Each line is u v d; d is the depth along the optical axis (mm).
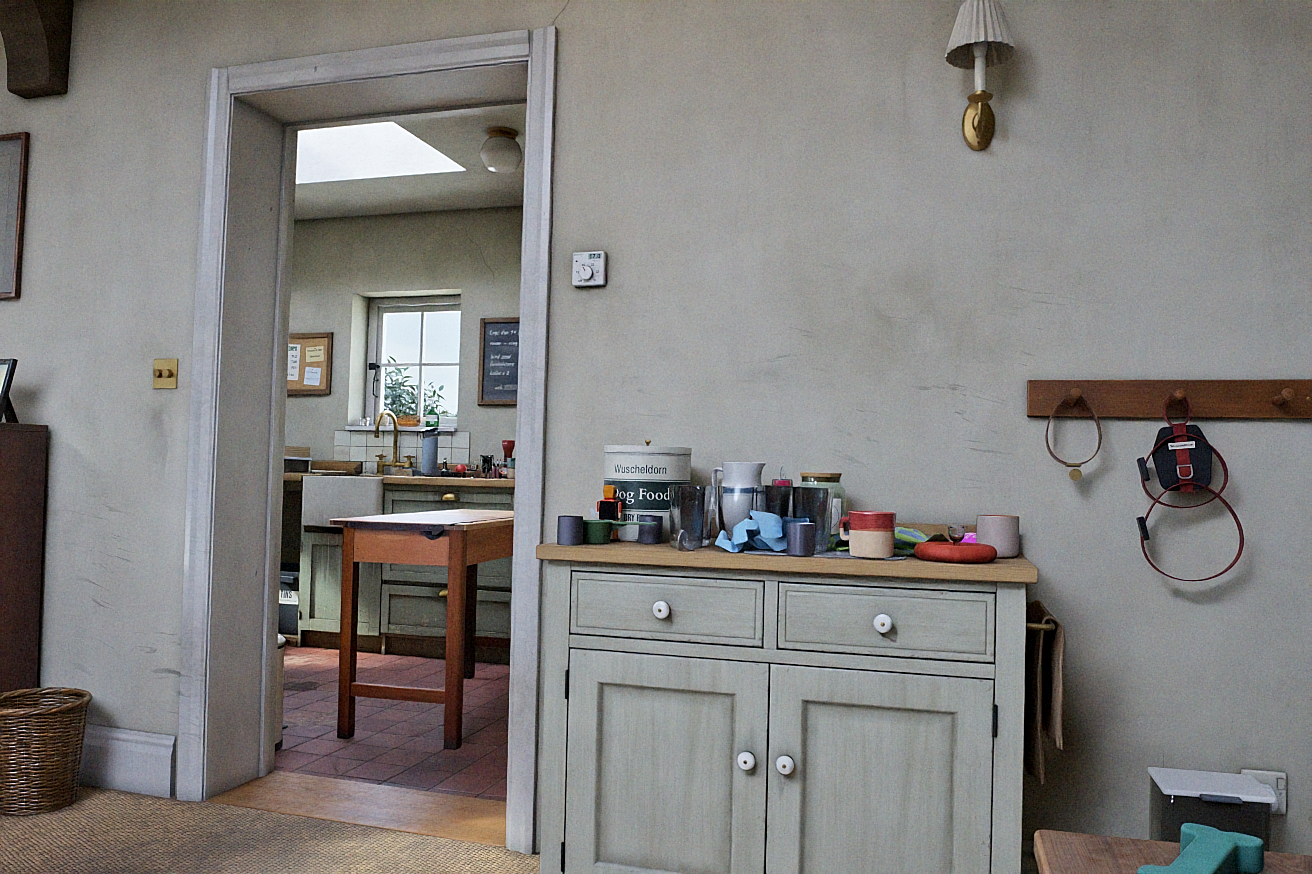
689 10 2382
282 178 2966
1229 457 2005
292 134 3017
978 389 2153
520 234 5335
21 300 2948
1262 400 1976
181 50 2818
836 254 2255
